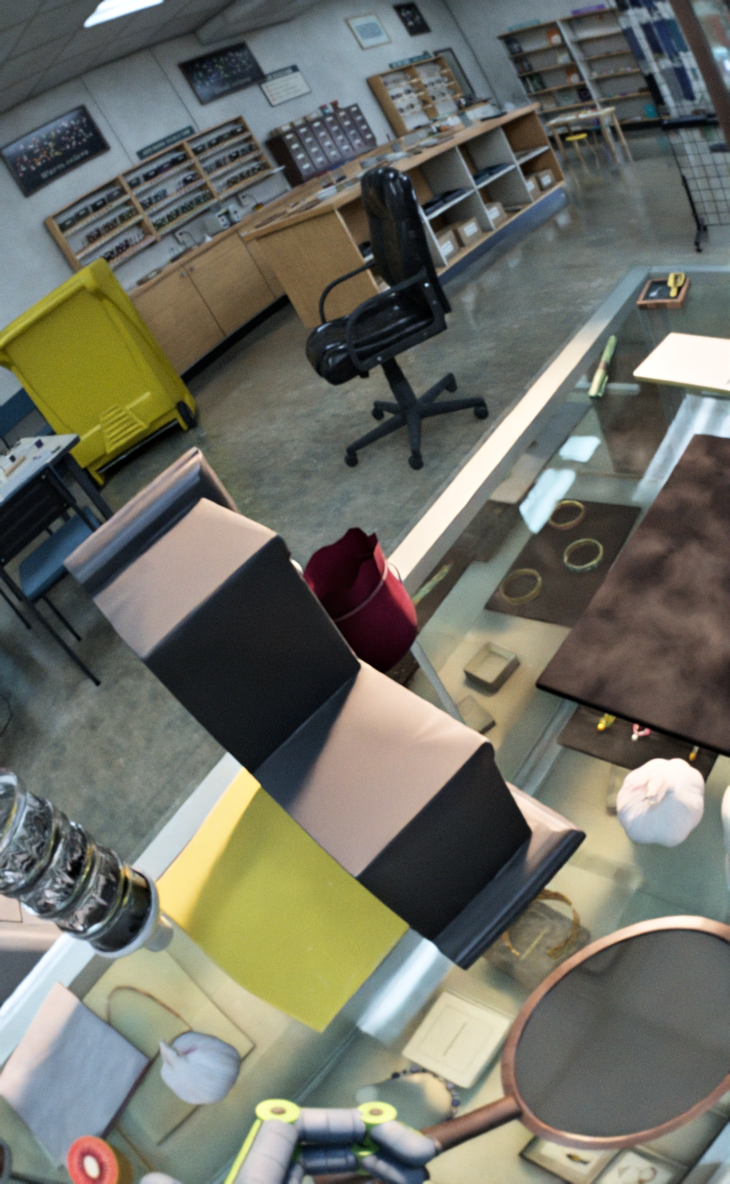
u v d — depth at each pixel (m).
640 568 0.483
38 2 2.155
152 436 4.234
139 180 4.759
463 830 0.319
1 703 2.868
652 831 0.321
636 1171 0.451
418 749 0.321
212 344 5.231
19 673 2.988
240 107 5.268
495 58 7.105
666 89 5.981
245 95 5.259
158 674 0.306
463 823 0.317
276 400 3.922
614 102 6.688
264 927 0.411
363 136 6.072
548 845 0.354
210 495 0.400
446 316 3.765
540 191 4.916
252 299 5.392
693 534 0.480
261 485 3.162
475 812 0.320
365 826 0.301
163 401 4.063
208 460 3.716
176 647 0.307
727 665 0.389
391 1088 0.406
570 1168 0.489
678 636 0.424
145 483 3.946
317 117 5.684
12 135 3.909
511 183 4.654
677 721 0.382
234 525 0.349
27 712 2.692
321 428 3.329
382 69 6.275
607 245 3.668
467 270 4.294
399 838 0.292
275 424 3.645
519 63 6.804
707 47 0.813
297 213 3.732
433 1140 0.178
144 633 0.314
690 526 0.488
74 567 0.367
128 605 0.342
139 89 4.525
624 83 6.350
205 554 0.341
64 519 3.455
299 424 3.492
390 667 0.530
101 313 3.652
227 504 0.410
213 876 0.460
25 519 2.197
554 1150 0.515
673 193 4.065
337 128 5.826
